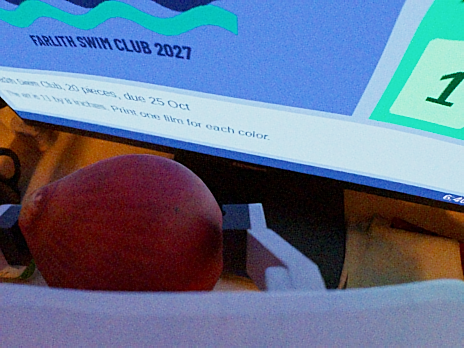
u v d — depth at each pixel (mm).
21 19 175
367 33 130
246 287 323
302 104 185
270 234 85
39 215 84
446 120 161
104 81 218
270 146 240
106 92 231
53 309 51
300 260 75
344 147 215
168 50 173
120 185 91
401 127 179
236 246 92
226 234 90
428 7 109
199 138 258
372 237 324
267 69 166
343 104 176
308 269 71
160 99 220
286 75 167
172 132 261
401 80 147
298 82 169
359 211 355
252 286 323
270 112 200
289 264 73
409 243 315
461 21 111
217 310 53
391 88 154
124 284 83
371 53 139
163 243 87
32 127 378
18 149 431
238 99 196
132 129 276
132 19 158
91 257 82
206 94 201
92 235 83
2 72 240
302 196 351
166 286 88
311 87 170
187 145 277
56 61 208
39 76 232
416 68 137
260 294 57
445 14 110
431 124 168
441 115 159
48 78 232
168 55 177
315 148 226
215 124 231
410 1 109
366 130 192
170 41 166
